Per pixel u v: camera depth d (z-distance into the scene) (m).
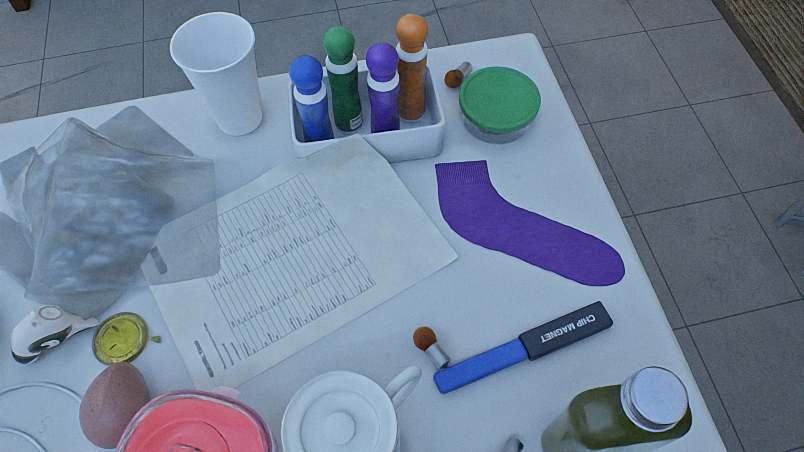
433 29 1.874
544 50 1.826
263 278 0.646
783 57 1.808
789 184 1.579
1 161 0.727
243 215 0.685
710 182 1.584
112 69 1.805
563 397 0.581
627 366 0.595
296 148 0.669
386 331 0.616
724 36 1.853
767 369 1.335
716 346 1.363
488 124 0.696
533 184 0.703
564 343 0.596
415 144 0.691
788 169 1.603
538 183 0.704
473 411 0.576
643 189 1.575
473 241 0.664
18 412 0.577
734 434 1.267
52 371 0.597
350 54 0.631
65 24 1.906
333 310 0.627
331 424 0.452
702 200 1.557
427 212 0.685
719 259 1.472
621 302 0.629
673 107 1.712
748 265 1.463
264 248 0.664
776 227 1.481
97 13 1.929
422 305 0.630
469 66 0.776
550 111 0.757
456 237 0.669
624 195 1.567
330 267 0.652
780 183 1.581
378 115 0.672
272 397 0.584
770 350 1.357
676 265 1.466
